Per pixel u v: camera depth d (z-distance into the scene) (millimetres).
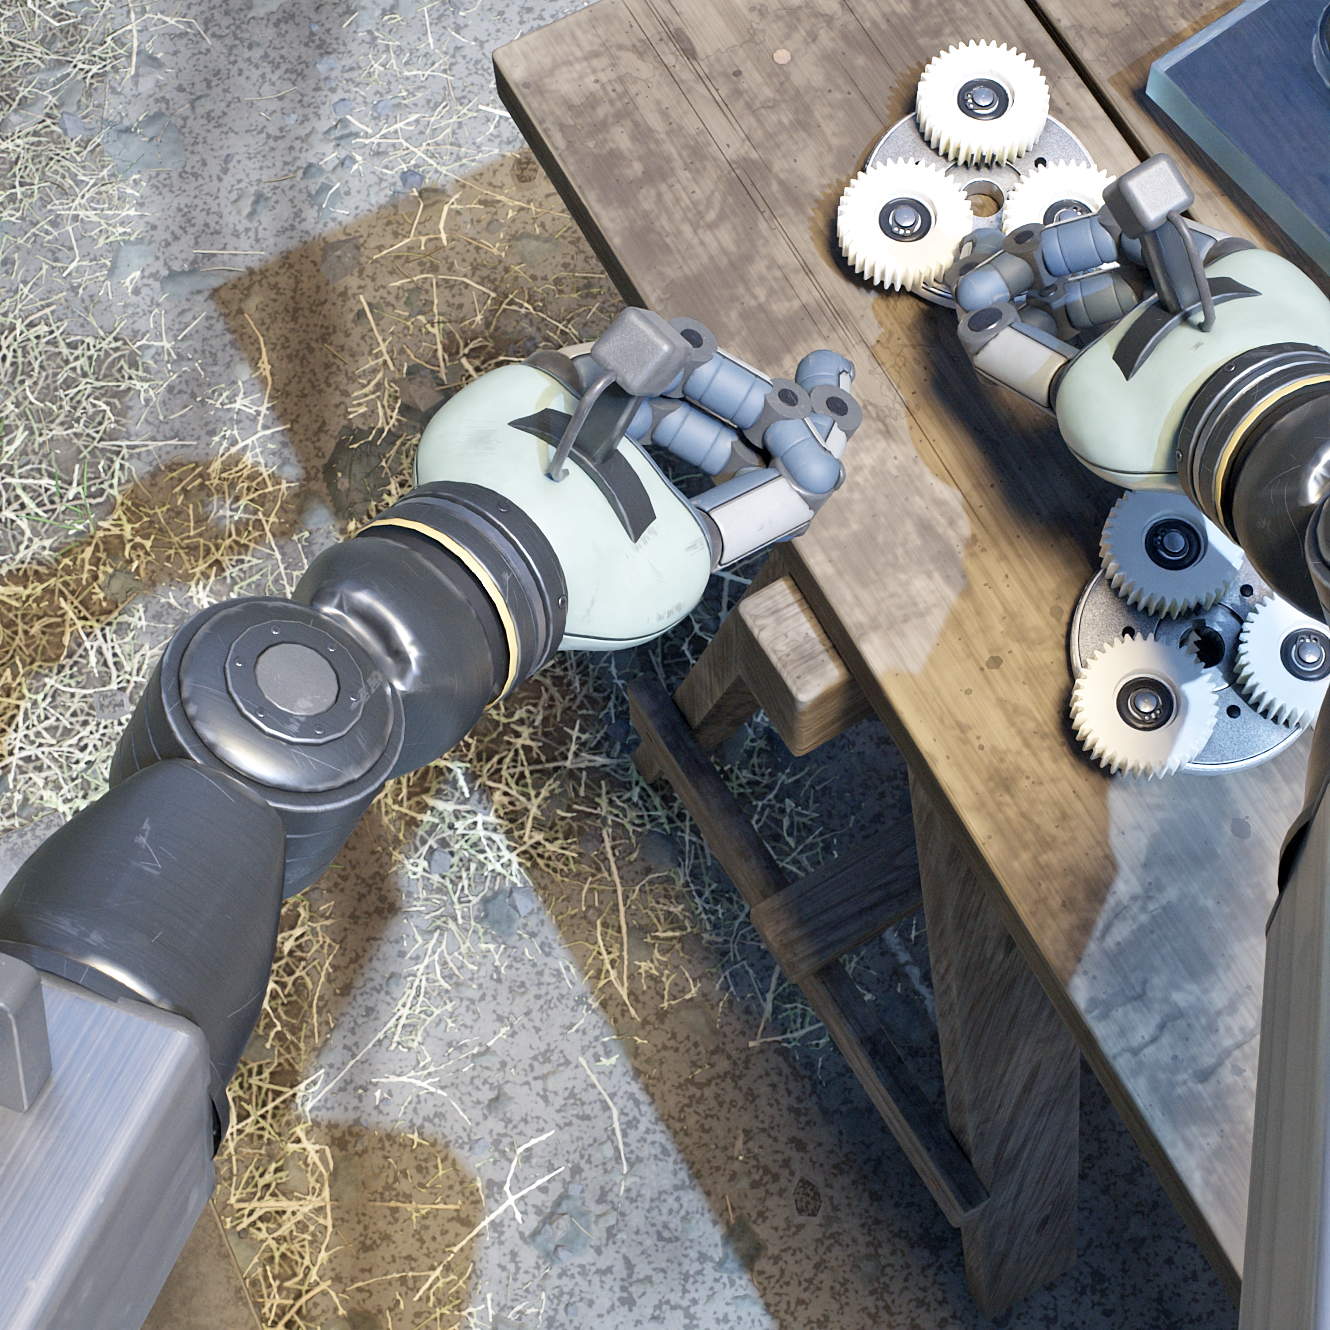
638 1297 1569
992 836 826
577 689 1707
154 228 1834
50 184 1849
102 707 1705
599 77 927
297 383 1789
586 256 1819
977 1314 1562
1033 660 846
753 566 1735
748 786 1682
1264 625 820
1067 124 917
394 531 655
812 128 918
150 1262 530
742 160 914
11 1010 473
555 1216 1586
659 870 1663
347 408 1781
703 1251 1578
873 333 889
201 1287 1568
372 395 1785
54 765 1695
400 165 1848
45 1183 488
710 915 1652
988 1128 1275
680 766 1381
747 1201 1588
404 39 1886
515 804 1680
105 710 1704
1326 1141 494
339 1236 1585
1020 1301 1564
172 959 537
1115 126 929
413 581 626
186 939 542
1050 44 929
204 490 1762
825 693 884
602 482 677
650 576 685
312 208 1837
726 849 1379
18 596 1737
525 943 1648
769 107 921
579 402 699
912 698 843
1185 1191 789
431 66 1877
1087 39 929
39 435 1779
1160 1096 796
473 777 1687
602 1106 1611
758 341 889
